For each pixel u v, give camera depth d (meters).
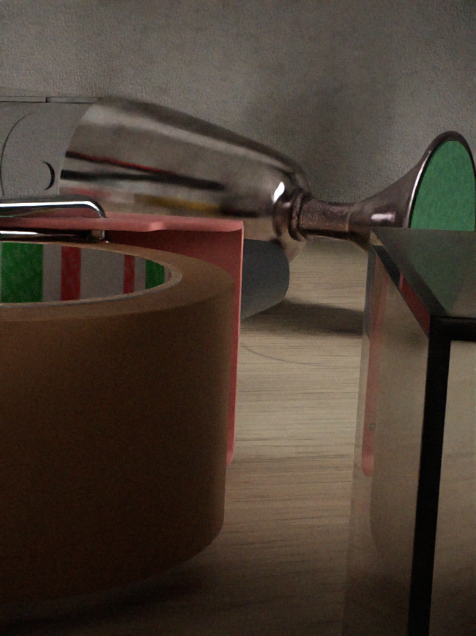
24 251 0.325
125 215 0.341
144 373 0.255
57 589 0.252
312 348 0.507
